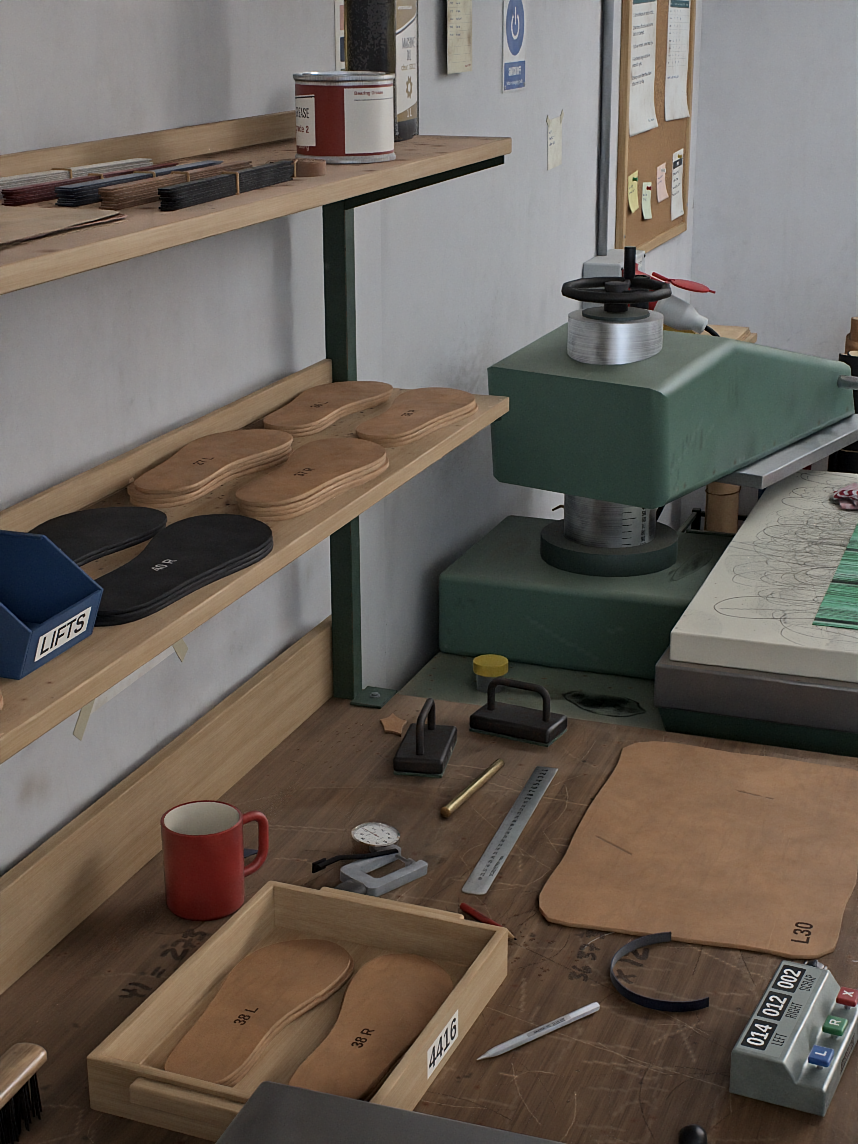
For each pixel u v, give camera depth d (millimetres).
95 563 1500
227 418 1918
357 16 1904
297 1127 1264
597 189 3416
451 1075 1512
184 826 1804
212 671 2062
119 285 1772
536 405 2580
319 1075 1473
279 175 1545
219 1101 1401
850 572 2478
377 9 1896
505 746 2165
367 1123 1268
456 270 2707
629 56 3470
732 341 2621
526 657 2635
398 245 2471
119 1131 1440
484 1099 1479
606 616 2570
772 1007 1526
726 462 2658
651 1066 1523
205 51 1888
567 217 3243
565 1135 1433
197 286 1927
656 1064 1526
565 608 2589
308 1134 1256
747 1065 1464
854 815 1971
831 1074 1462
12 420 1619
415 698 2312
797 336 4247
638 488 2529
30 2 1576
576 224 3304
